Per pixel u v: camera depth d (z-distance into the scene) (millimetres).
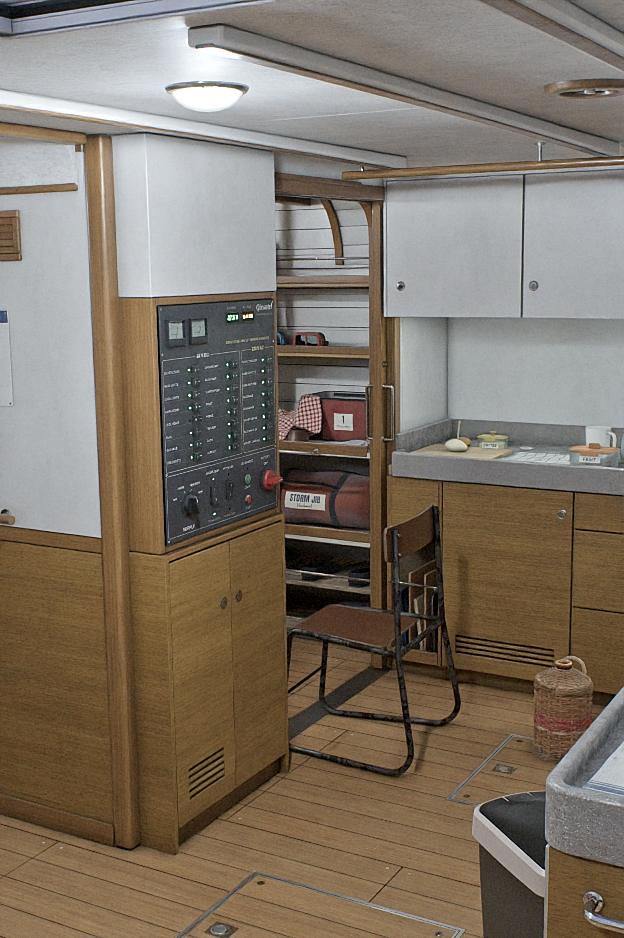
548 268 4356
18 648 3613
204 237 3403
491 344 5206
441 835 3581
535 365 5122
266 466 3788
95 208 3194
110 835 3534
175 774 3450
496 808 2656
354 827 3640
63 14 1757
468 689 4798
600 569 4465
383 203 4660
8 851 3521
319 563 5626
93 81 2273
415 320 4993
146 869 3405
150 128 2789
